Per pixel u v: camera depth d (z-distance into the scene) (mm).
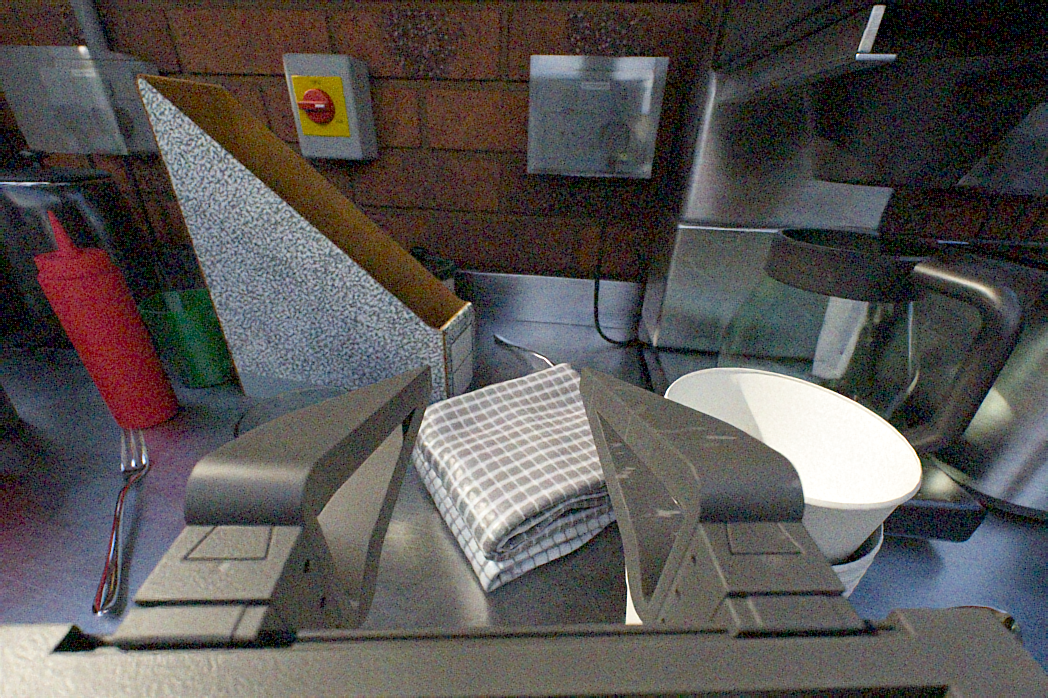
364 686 53
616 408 112
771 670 56
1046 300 317
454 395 432
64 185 481
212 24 578
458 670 55
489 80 576
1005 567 313
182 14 577
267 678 53
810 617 61
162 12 581
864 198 416
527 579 292
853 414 159
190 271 746
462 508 275
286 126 629
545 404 372
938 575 306
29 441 401
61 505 335
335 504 106
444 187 643
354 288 383
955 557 320
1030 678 57
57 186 477
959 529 307
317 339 421
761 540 71
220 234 388
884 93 240
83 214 458
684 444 83
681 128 468
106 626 255
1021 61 212
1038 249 433
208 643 57
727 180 423
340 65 527
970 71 217
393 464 115
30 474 364
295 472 70
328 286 388
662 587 89
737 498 72
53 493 346
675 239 458
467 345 451
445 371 404
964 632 61
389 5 550
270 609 60
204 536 67
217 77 615
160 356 560
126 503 339
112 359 386
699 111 404
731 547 69
